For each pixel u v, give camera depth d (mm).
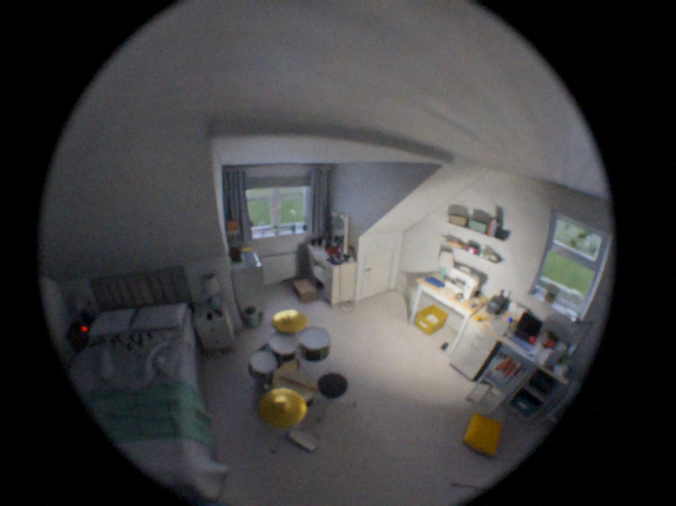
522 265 1679
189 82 366
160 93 361
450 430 1214
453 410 1429
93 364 800
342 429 1420
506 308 1883
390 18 182
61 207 506
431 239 2970
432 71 344
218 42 229
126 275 1682
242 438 1223
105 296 1532
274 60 356
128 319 1523
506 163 1241
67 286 1165
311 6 165
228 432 1248
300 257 4067
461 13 109
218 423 1313
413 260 3371
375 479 891
